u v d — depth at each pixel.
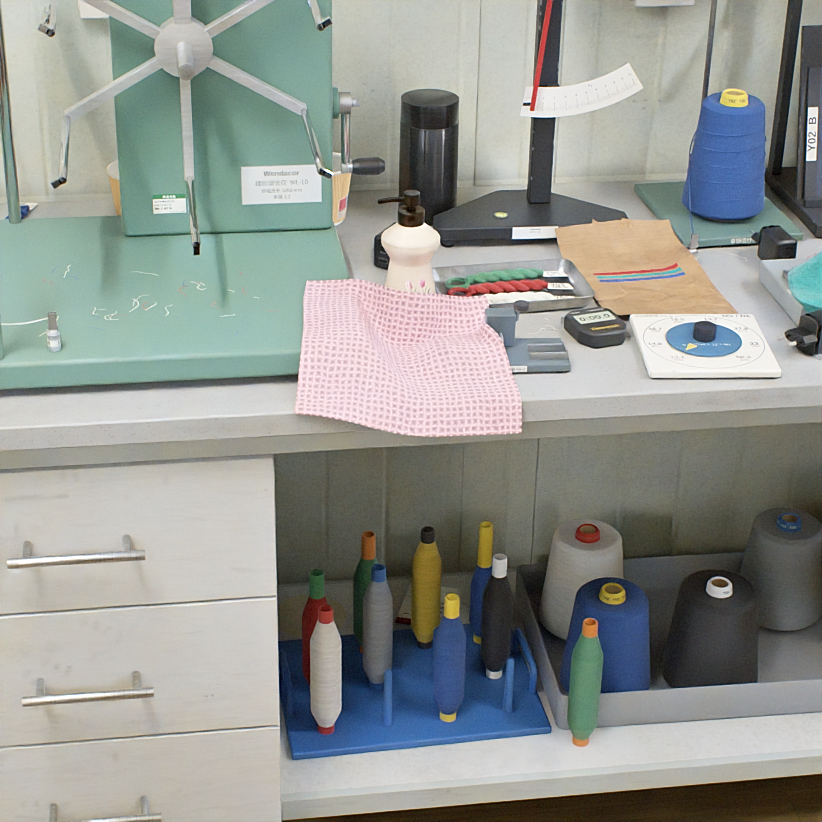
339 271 2.105
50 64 2.340
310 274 2.095
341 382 1.910
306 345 1.919
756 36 2.472
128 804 2.142
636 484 2.801
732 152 2.286
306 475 2.701
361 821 2.485
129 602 2.004
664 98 2.495
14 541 1.943
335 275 2.094
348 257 2.256
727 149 2.287
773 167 2.484
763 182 2.334
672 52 2.464
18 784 2.103
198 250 1.934
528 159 2.508
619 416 1.947
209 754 2.125
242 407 1.890
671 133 2.522
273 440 1.934
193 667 2.060
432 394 1.916
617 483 2.794
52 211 2.375
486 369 1.956
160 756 2.115
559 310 2.126
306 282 2.074
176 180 2.155
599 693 2.339
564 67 2.451
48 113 2.371
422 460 2.720
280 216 2.198
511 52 2.429
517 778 2.319
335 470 2.704
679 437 2.771
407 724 2.396
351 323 1.955
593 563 2.515
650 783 2.352
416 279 2.003
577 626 2.412
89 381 1.896
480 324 2.049
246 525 1.979
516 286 2.147
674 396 1.946
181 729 2.101
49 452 1.900
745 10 2.451
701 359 1.985
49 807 2.126
